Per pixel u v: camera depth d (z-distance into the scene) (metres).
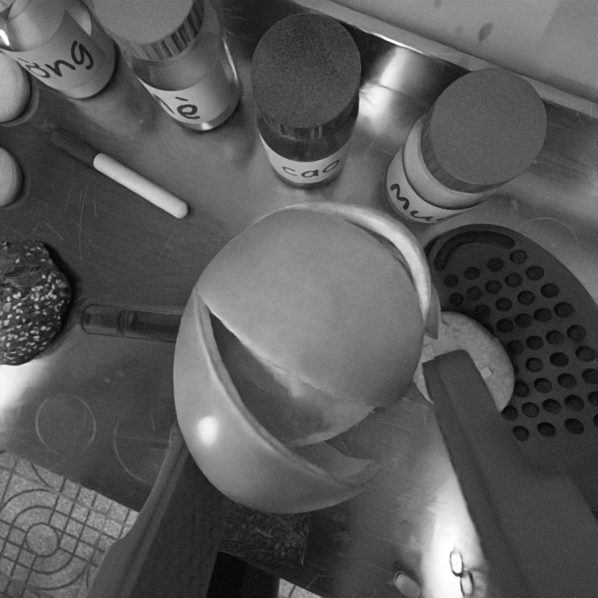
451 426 0.063
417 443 0.301
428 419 0.299
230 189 0.299
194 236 0.304
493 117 0.183
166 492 0.087
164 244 0.307
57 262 0.315
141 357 0.314
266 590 0.602
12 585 1.237
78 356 0.319
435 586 0.307
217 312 0.073
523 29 0.205
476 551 0.303
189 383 0.075
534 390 0.233
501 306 0.238
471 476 0.054
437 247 0.271
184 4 0.191
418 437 0.301
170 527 0.082
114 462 0.322
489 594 0.291
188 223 0.304
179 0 0.191
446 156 0.185
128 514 1.188
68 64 0.261
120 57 0.299
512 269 0.240
